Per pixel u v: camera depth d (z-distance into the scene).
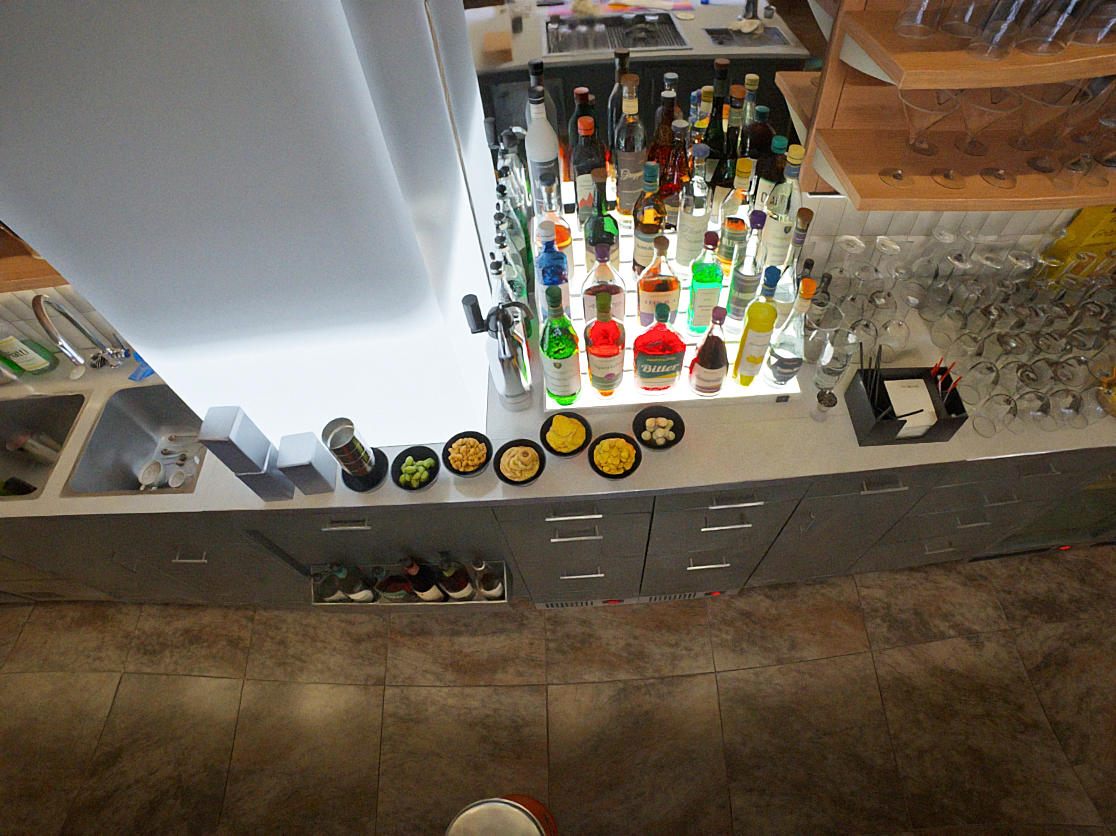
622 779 1.726
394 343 1.025
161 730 1.877
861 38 0.876
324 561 1.686
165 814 1.719
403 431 1.272
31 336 1.565
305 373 1.084
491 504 1.246
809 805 1.616
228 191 0.729
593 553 1.579
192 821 1.703
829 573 1.895
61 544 1.515
